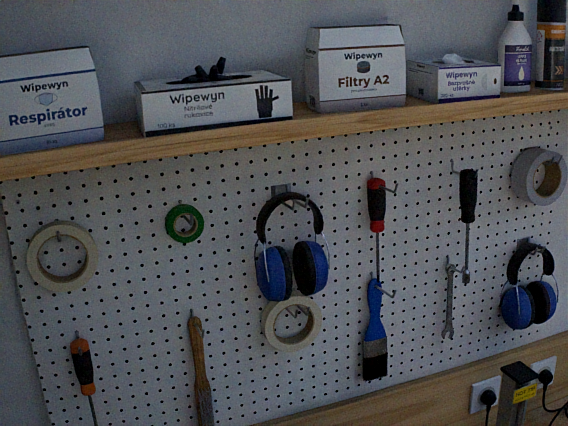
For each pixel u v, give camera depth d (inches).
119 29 37.98
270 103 35.88
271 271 42.16
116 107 39.29
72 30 37.00
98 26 37.48
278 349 45.72
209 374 46.10
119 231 40.67
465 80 40.39
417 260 49.79
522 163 49.34
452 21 45.91
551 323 59.29
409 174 47.22
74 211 39.26
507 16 47.51
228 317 45.28
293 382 48.98
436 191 48.54
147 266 42.03
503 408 45.57
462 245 51.02
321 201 45.24
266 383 48.11
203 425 45.35
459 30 46.34
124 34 38.17
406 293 50.35
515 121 49.42
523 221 52.74
